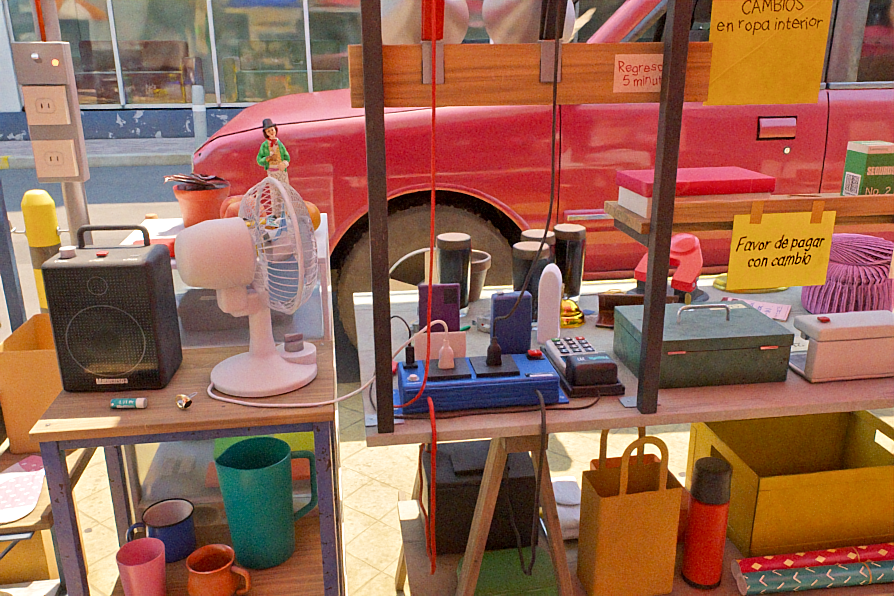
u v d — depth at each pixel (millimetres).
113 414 1134
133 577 1221
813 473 1598
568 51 1047
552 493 1294
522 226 2939
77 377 1191
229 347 1380
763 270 1173
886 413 2875
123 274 1147
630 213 1199
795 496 1610
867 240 1583
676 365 1286
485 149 2838
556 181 2909
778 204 1144
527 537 1682
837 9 2995
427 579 1592
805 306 1665
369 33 979
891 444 2655
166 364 1210
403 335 1543
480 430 1173
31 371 1381
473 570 1319
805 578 1540
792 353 1443
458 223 2934
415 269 3068
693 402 1250
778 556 1594
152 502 1492
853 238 1601
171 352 1239
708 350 1354
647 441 1425
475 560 1314
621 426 1206
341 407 2944
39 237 2629
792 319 1618
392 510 2295
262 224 1386
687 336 1286
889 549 1620
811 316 1345
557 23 992
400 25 1083
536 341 1508
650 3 2877
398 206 2998
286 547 1371
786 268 1178
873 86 3020
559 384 1230
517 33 1109
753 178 1174
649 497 1465
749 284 1177
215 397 1177
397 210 2919
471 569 1318
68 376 1190
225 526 1480
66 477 1131
